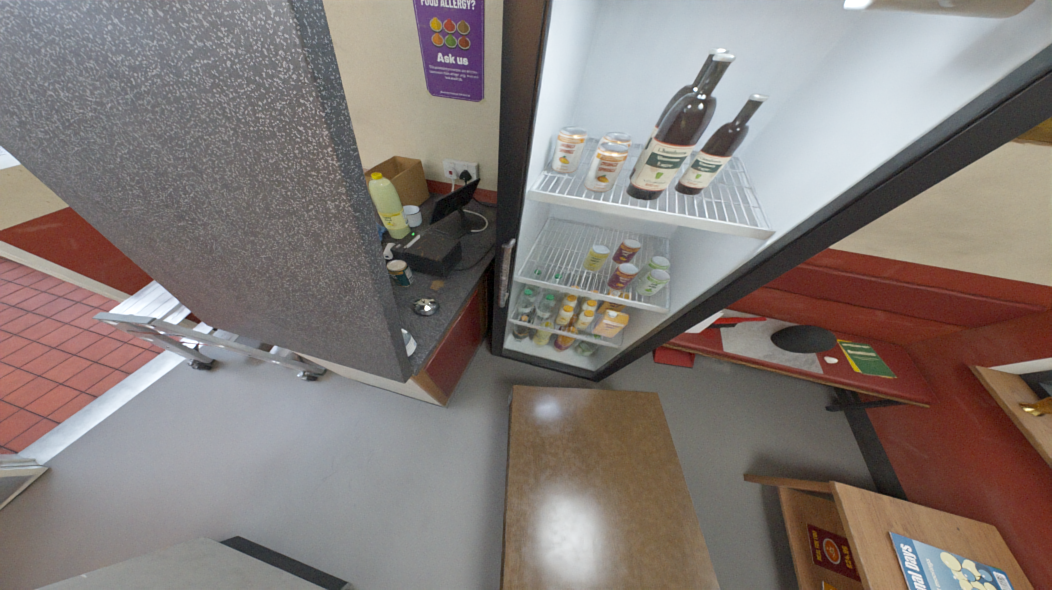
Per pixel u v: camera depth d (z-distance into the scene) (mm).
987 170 770
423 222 1223
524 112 433
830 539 1085
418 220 1169
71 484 1218
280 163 315
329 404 1490
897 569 837
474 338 1422
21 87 337
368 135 1219
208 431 1380
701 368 1725
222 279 564
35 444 1310
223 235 450
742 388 1647
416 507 1212
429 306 859
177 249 525
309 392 1529
